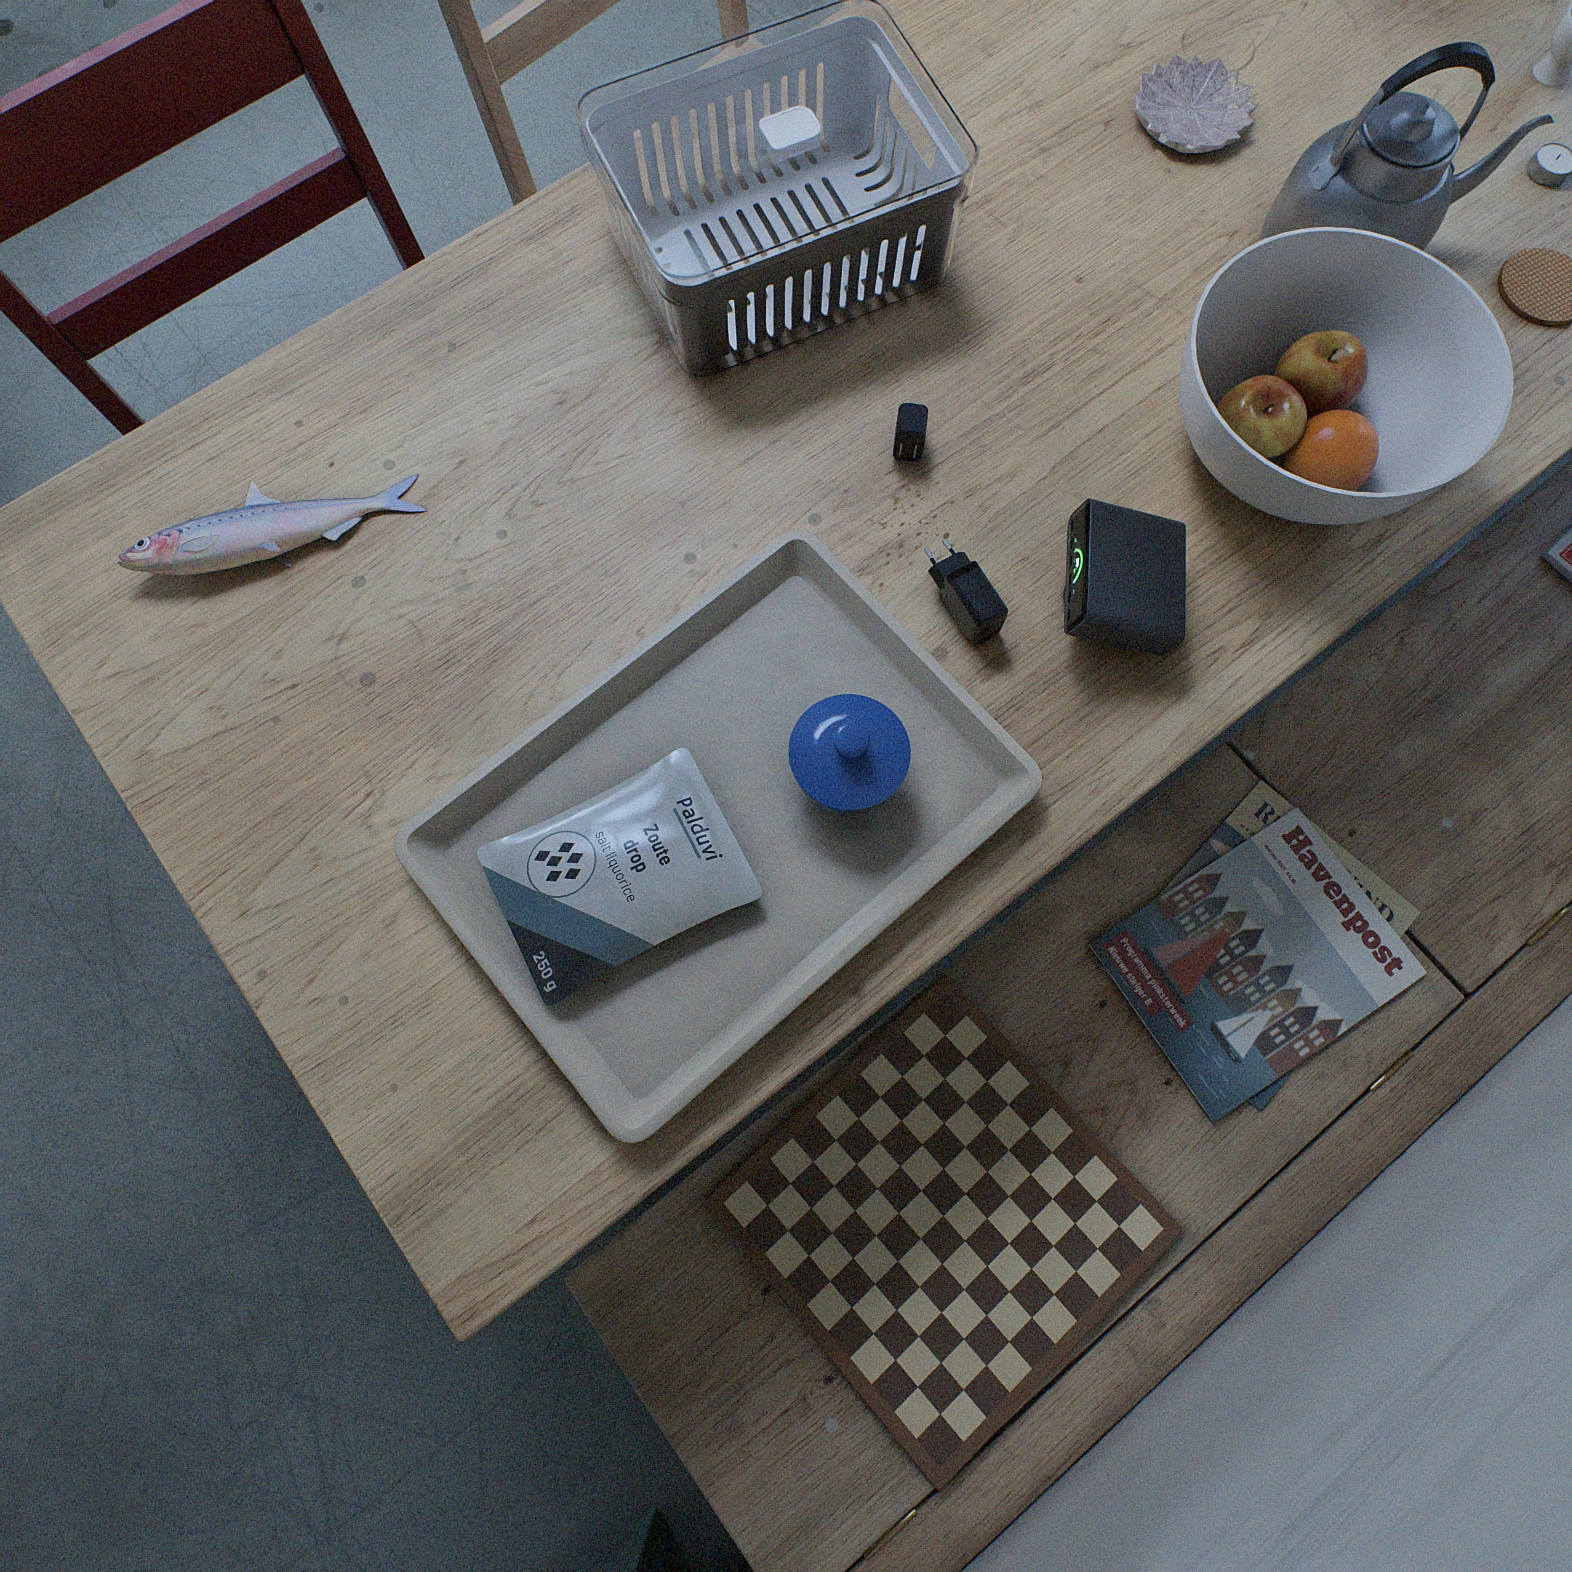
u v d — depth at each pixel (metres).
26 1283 1.418
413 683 0.862
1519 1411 0.642
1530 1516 0.571
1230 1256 1.017
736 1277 1.011
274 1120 1.478
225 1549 1.331
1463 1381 0.700
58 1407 1.376
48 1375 1.387
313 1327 1.404
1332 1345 0.844
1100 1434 0.973
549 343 0.957
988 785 0.836
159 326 1.857
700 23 2.062
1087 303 0.971
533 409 0.937
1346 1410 0.760
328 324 0.963
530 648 0.872
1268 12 1.073
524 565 0.893
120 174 1.022
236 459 0.922
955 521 0.906
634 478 0.917
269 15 1.005
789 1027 0.785
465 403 0.939
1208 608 0.883
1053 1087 1.061
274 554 0.882
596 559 0.895
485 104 1.231
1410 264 0.857
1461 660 1.194
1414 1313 0.804
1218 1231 1.025
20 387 1.821
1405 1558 0.606
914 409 0.886
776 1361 0.990
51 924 1.556
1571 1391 0.627
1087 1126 1.035
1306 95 1.042
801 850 0.820
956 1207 1.014
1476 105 0.852
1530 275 0.973
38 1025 1.515
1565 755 1.162
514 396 0.941
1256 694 0.861
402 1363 1.392
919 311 0.968
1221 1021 1.070
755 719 0.851
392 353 0.954
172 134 1.025
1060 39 1.062
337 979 0.794
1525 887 1.120
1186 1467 0.839
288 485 0.915
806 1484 0.961
